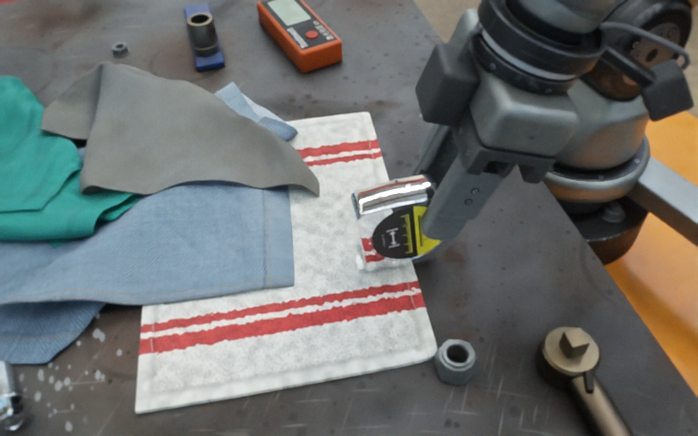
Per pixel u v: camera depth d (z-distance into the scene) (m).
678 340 0.564
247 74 0.646
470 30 0.333
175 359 0.419
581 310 0.441
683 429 0.381
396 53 0.665
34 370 0.421
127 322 0.445
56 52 0.685
